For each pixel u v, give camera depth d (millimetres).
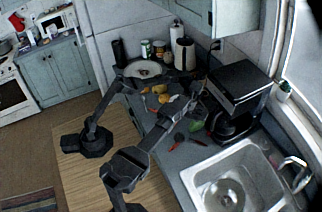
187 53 1176
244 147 850
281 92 660
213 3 584
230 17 637
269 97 737
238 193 846
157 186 878
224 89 694
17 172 2088
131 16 1307
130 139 1095
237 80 705
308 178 471
